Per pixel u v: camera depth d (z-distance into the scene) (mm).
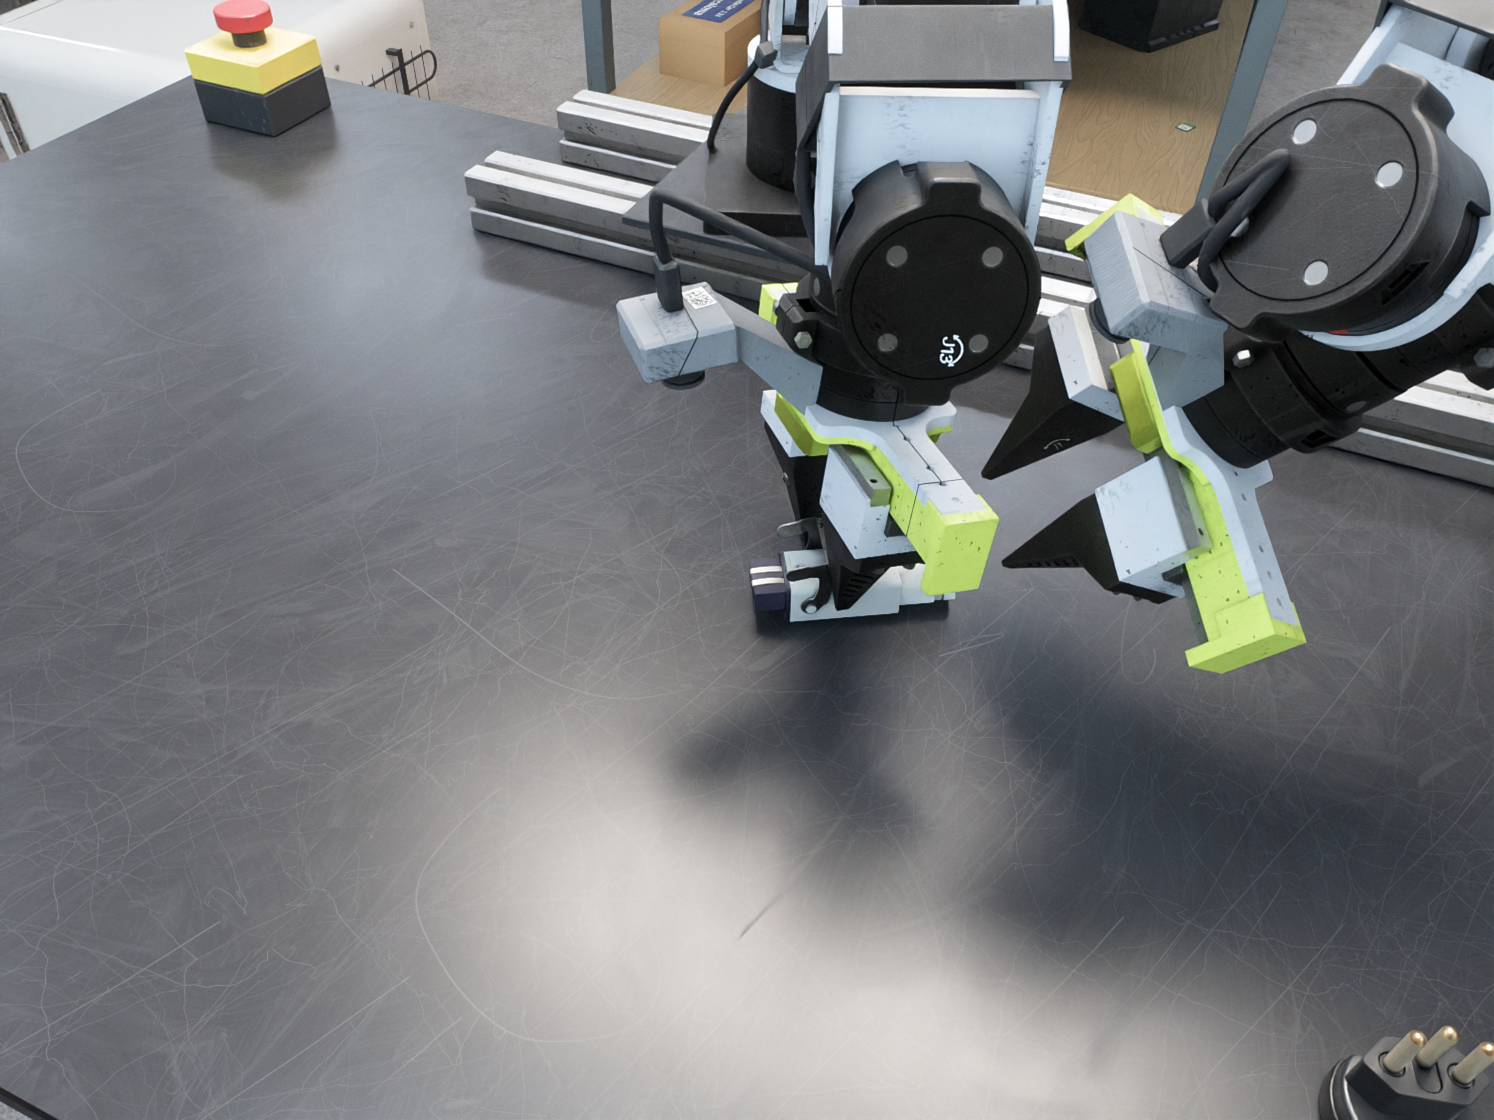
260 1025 383
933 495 405
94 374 645
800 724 481
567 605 527
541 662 502
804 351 428
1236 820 453
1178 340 345
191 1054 376
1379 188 294
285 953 402
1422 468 615
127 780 452
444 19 3043
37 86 1511
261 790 450
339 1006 389
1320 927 421
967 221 330
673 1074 376
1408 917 425
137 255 740
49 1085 368
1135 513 411
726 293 727
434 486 584
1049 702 494
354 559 545
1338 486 605
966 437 627
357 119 898
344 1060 376
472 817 444
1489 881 436
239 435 610
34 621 510
